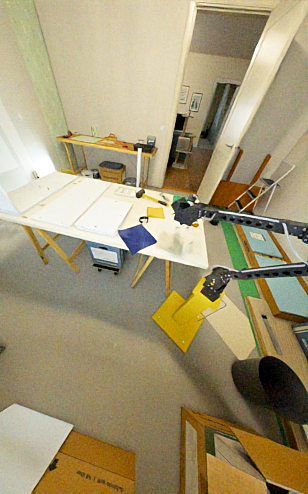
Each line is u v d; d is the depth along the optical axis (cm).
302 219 173.0
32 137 203.9
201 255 78.6
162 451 74.3
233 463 41.9
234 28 308.8
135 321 116.6
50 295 124.3
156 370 96.6
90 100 225.6
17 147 187.8
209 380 95.8
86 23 172.4
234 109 187.7
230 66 478.3
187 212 58.8
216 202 270.8
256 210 262.6
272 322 122.8
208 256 177.2
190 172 401.1
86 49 187.6
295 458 41.7
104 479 56.9
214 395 91.0
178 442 76.8
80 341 103.5
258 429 82.9
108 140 249.9
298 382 77.2
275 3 137.6
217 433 53.9
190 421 71.5
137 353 102.0
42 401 82.0
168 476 69.5
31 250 156.0
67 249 162.1
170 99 204.0
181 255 77.1
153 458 72.6
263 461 37.5
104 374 92.6
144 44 173.9
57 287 129.9
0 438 59.6
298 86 170.6
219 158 206.4
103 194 115.7
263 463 36.9
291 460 40.5
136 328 113.1
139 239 82.4
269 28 140.3
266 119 196.7
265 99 183.8
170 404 86.3
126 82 201.6
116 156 280.3
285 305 132.9
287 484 33.2
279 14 125.8
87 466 59.9
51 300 121.4
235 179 261.4
